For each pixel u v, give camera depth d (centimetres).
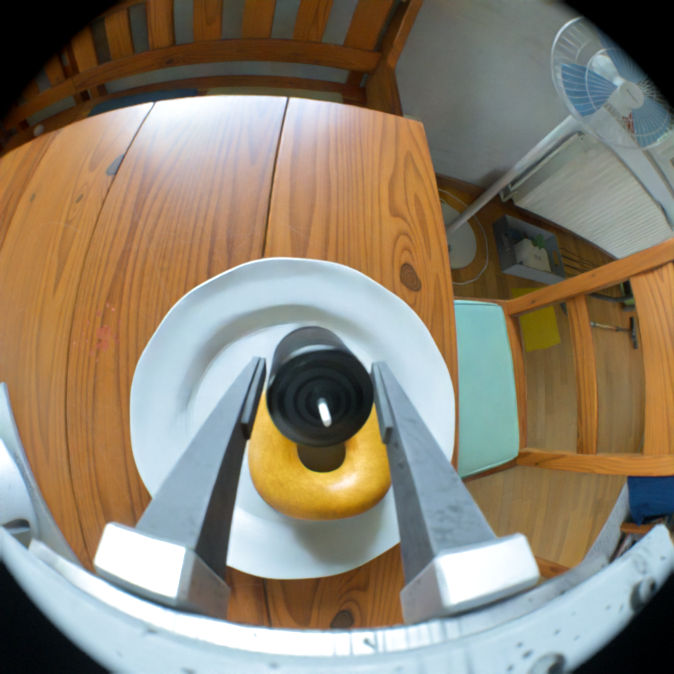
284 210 24.0
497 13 34.3
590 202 97.2
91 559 14.3
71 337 17.9
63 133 19.3
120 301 19.6
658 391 27.9
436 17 42.6
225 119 24.5
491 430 54.7
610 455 36.0
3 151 35.3
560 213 113.0
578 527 114.0
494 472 56.3
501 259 122.5
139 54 38.9
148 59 42.1
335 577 19.5
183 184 22.3
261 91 57.6
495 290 120.2
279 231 23.6
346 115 27.9
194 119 23.7
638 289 32.3
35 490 13.4
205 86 57.2
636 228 101.7
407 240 26.2
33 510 12.6
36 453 14.9
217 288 19.7
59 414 16.5
